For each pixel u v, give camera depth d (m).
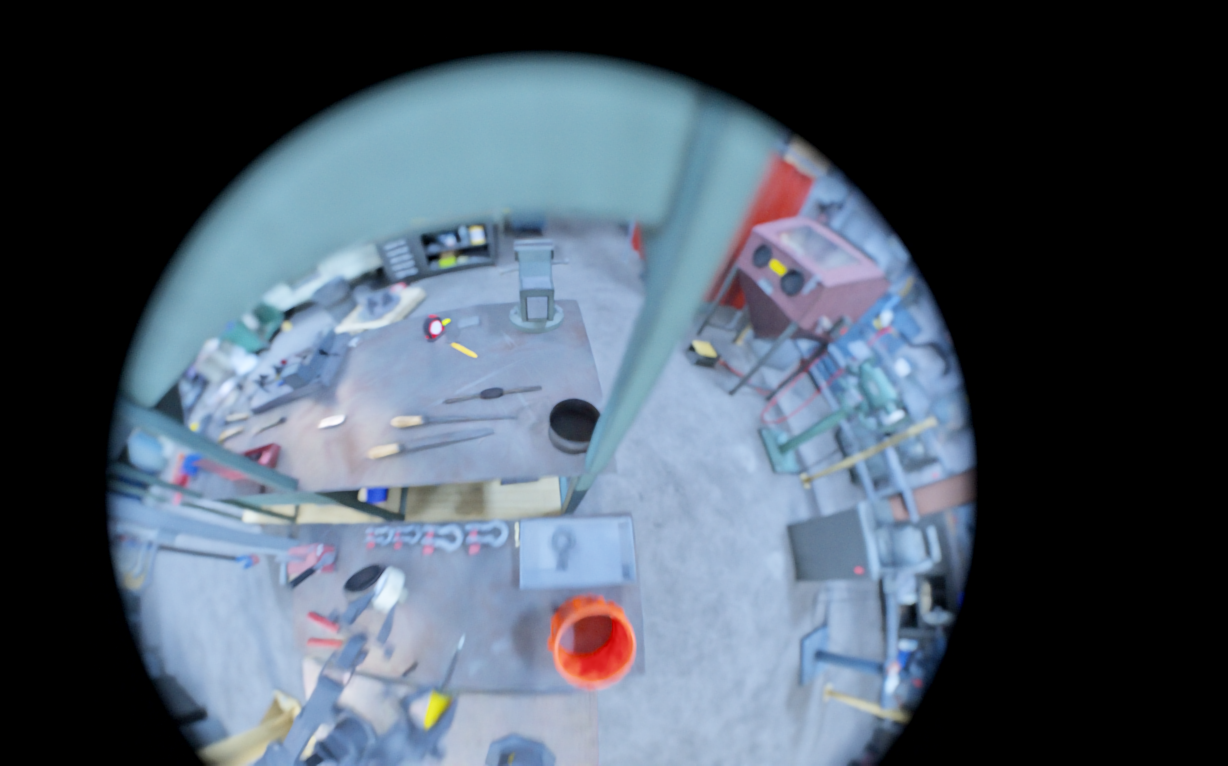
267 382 0.638
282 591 1.205
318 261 0.101
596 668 0.445
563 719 0.489
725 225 0.079
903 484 0.587
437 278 2.473
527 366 0.644
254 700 0.826
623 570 0.593
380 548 0.616
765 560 1.275
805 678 0.903
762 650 1.066
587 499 1.443
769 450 1.522
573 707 0.501
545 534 0.627
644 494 1.449
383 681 0.519
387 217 0.091
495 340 0.688
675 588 1.256
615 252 2.744
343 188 0.060
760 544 1.314
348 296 2.009
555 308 0.685
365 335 0.751
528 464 0.544
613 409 0.312
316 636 0.513
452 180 0.079
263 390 0.644
